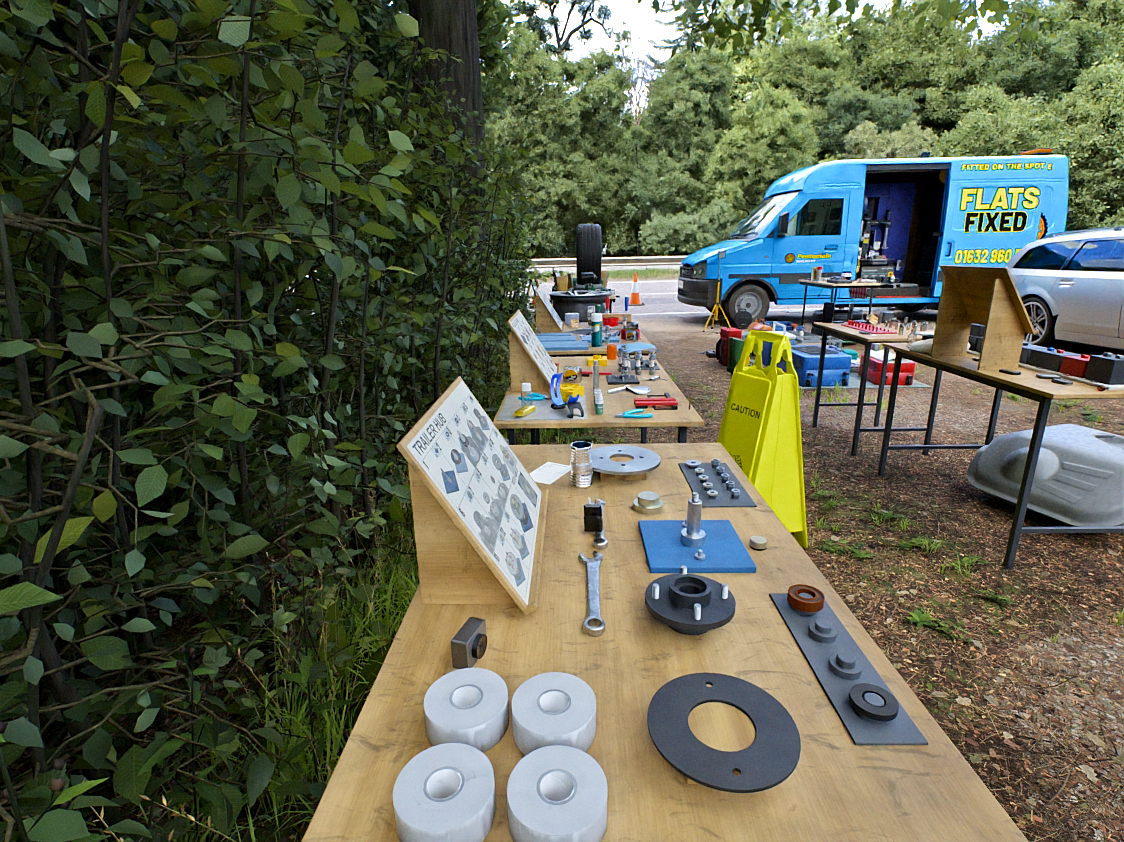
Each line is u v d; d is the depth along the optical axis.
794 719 0.675
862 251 10.181
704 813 0.565
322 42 1.368
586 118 35.591
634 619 0.863
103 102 0.892
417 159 3.000
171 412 2.088
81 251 1.076
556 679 0.692
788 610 0.870
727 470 1.421
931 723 0.666
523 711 0.644
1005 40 39.296
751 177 33.939
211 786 1.086
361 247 1.300
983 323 2.687
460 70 4.701
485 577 0.894
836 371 5.438
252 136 1.309
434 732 0.636
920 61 41.094
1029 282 7.152
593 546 1.072
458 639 0.756
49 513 0.692
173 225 1.852
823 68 37.451
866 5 6.884
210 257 1.104
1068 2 40.187
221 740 1.171
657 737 0.612
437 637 0.831
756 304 9.573
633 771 0.612
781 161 33.413
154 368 1.436
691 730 0.625
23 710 1.163
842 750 0.632
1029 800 1.387
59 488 1.289
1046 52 38.719
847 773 0.605
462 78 4.724
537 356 2.290
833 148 35.782
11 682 1.108
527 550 0.995
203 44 1.281
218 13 0.974
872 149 33.179
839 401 4.936
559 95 32.799
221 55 1.101
